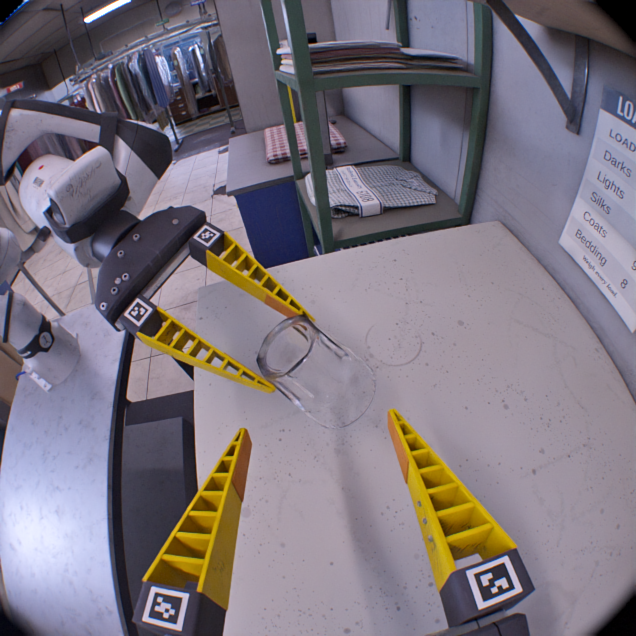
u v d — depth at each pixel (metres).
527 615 0.140
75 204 0.193
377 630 0.175
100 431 0.490
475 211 0.591
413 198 0.648
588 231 0.296
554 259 0.396
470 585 0.068
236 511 0.140
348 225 0.632
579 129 0.246
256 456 0.311
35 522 0.352
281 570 0.229
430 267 0.453
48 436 0.487
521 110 0.339
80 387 0.564
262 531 0.257
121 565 0.345
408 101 0.665
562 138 0.286
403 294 0.426
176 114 5.248
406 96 0.653
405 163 0.809
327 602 0.202
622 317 0.262
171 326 0.234
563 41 0.175
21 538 0.318
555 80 0.201
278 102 1.151
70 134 0.240
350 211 0.636
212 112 5.493
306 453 0.307
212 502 0.137
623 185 0.206
